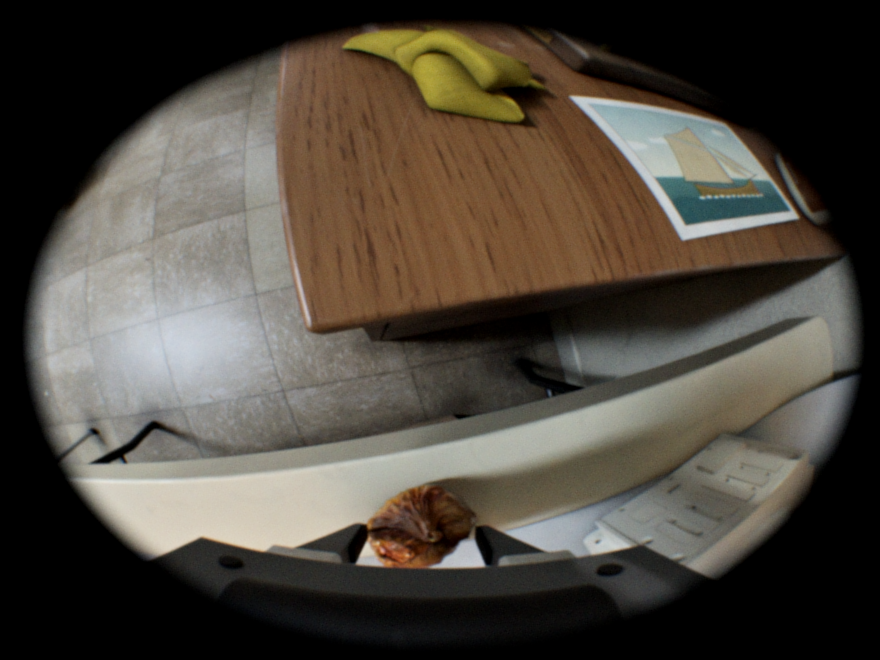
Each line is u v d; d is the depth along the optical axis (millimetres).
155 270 796
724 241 128
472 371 924
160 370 790
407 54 95
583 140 118
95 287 751
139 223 784
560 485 162
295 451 176
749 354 188
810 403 189
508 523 157
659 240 120
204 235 826
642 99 130
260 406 836
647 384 180
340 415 868
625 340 680
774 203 141
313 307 100
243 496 137
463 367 921
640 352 642
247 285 844
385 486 149
